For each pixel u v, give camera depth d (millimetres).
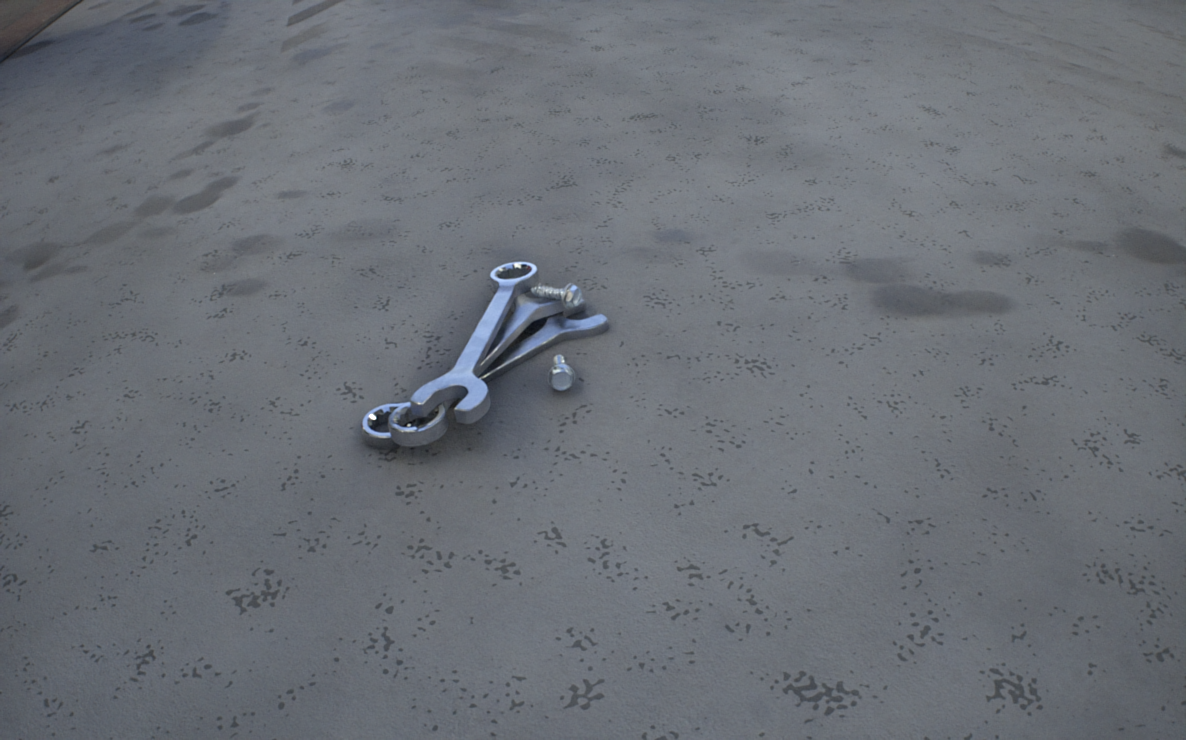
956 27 870
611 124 642
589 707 261
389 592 299
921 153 590
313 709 261
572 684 268
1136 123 653
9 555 311
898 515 320
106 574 305
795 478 338
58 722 251
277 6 1057
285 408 383
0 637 277
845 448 351
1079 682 255
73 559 310
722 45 803
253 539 320
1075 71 760
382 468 350
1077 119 653
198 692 264
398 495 338
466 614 291
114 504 335
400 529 323
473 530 322
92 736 248
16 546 315
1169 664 256
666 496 333
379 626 287
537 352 410
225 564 310
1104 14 971
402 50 833
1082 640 268
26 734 245
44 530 323
